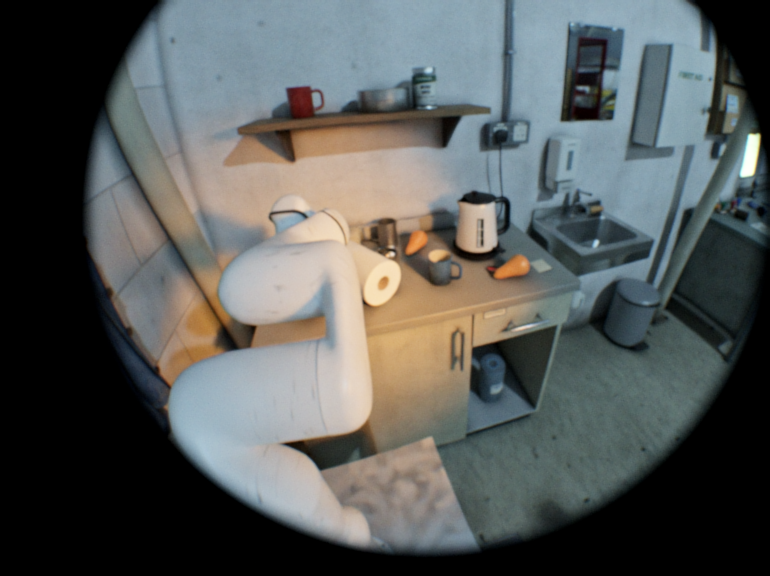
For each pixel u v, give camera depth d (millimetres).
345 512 338
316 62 965
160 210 741
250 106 966
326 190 1147
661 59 1161
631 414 1319
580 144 1236
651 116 1273
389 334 854
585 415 1353
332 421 219
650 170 1521
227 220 1096
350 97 1036
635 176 1509
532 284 942
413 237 1147
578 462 1152
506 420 1266
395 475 621
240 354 240
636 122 1360
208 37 848
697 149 1558
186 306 866
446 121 1094
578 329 1879
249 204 1095
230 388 212
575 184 1428
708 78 1201
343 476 617
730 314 1493
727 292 1518
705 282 1669
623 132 1378
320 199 1156
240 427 204
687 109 1238
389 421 1029
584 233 1427
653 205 1634
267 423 208
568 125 1290
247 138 1003
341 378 227
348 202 1188
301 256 297
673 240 1820
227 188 1051
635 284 1667
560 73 1184
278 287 282
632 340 1665
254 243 1159
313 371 228
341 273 292
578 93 1230
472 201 1022
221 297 280
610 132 1359
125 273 619
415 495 580
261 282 280
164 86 857
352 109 1054
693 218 1539
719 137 1575
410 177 1209
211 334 984
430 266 934
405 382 957
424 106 971
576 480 1080
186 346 821
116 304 563
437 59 1054
